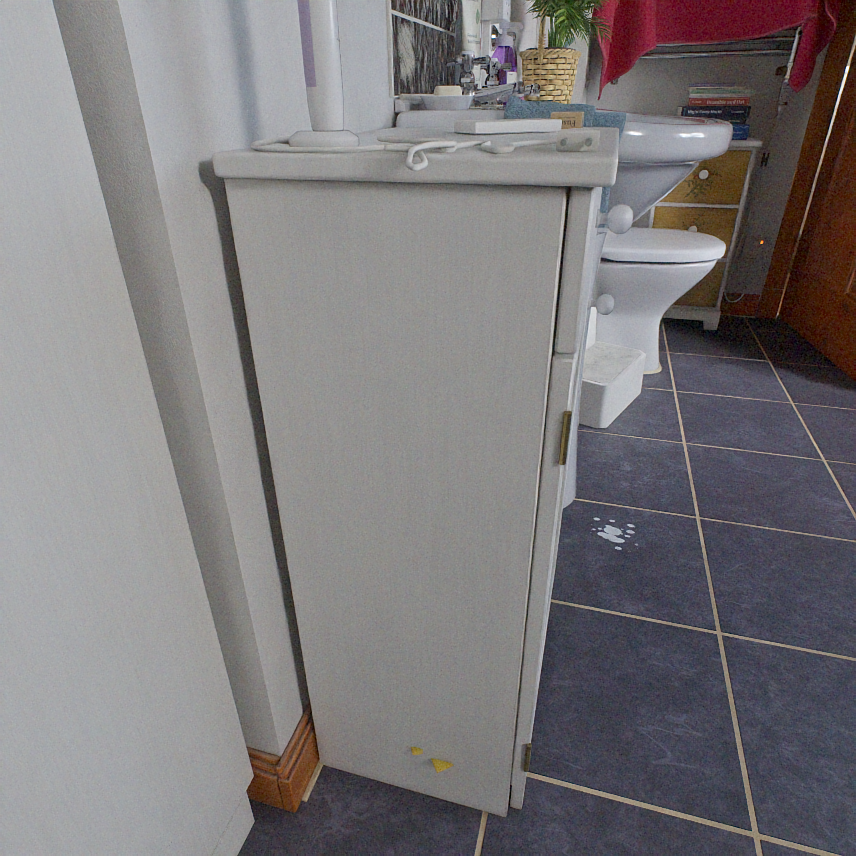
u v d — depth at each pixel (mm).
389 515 588
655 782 820
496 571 584
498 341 470
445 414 515
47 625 421
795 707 918
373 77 778
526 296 447
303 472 592
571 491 1375
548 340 458
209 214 491
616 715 909
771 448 1590
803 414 1757
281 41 561
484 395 496
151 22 406
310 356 526
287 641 738
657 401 1842
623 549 1242
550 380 477
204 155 476
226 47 485
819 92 2118
